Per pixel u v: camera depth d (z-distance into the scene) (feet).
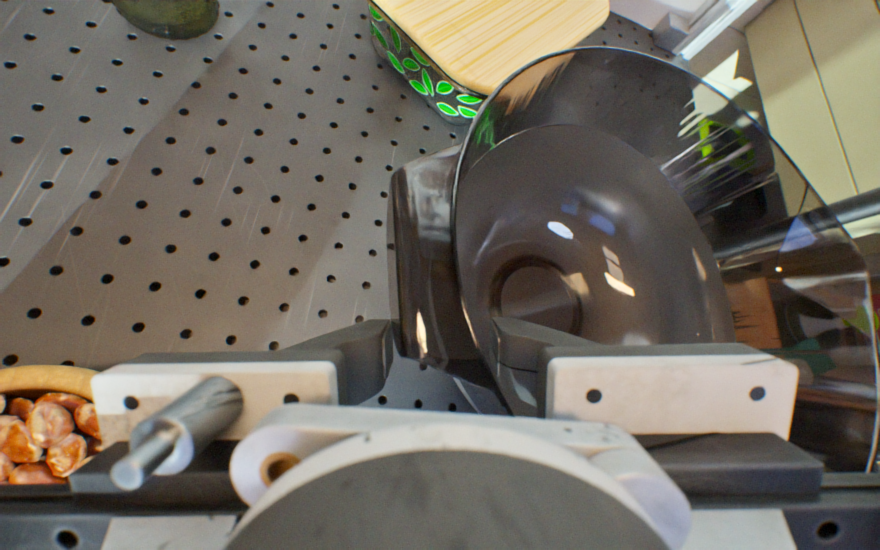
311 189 0.814
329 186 0.829
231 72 0.840
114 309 0.637
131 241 0.676
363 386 0.359
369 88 0.945
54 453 0.450
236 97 0.841
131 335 0.633
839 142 2.324
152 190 0.713
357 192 0.846
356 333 0.371
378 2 0.737
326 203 0.815
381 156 0.895
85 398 0.509
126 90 0.756
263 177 0.789
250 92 0.840
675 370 0.190
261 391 0.193
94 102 0.729
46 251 0.632
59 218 0.652
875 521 0.168
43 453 0.471
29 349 0.586
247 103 0.829
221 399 0.178
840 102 2.358
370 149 0.891
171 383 0.193
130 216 0.688
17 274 0.611
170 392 0.193
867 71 2.254
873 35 2.261
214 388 0.180
